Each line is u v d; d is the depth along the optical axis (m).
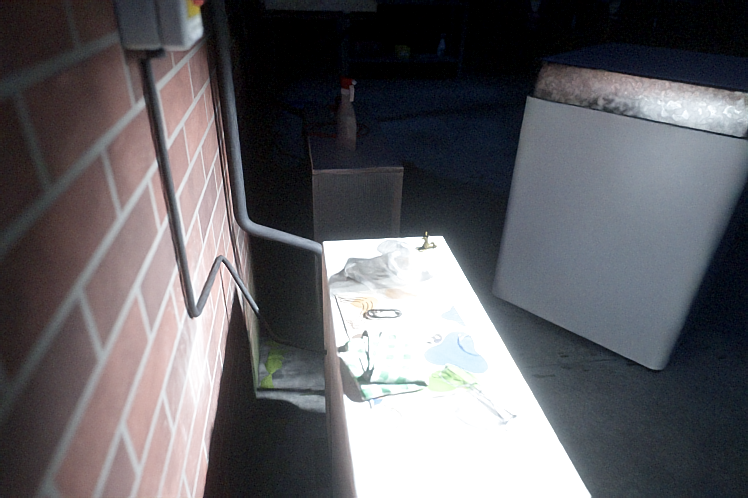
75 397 0.364
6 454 0.278
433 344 0.873
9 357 0.285
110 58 0.469
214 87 1.094
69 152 0.374
